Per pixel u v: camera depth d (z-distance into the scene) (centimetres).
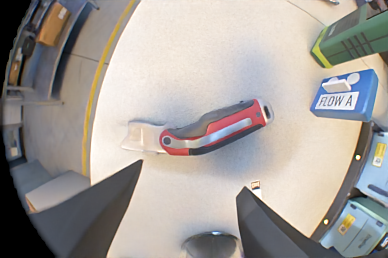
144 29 11.5
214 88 12.7
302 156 14.4
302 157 14.4
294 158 14.2
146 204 12.3
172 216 12.7
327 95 12.0
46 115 77.0
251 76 13.1
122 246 11.9
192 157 12.8
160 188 12.5
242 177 13.5
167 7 11.6
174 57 12.1
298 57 13.7
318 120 14.4
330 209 15.6
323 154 14.9
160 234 12.6
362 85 8.0
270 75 13.4
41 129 75.0
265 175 13.8
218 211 13.4
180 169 12.7
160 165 12.4
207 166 13.0
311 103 14.2
